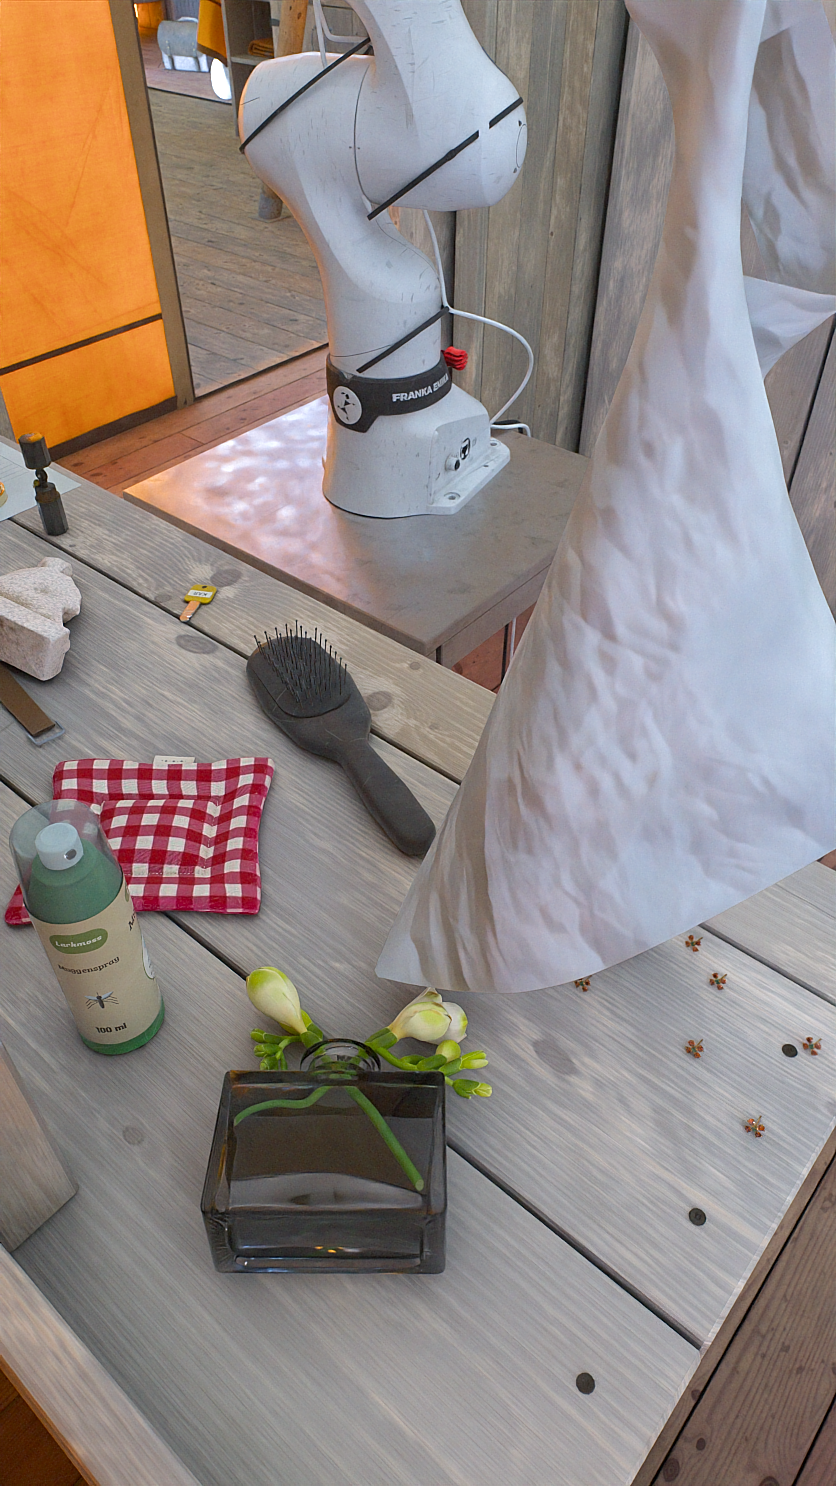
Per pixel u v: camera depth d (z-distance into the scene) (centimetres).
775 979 54.9
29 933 57.1
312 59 83.1
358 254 89.3
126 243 268.3
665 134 184.7
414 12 75.9
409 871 60.6
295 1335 42.0
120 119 252.0
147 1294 43.2
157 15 848.9
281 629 78.5
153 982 50.8
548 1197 46.3
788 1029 52.7
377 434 99.1
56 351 266.4
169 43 702.8
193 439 291.5
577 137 186.6
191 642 77.3
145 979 49.5
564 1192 46.4
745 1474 109.3
